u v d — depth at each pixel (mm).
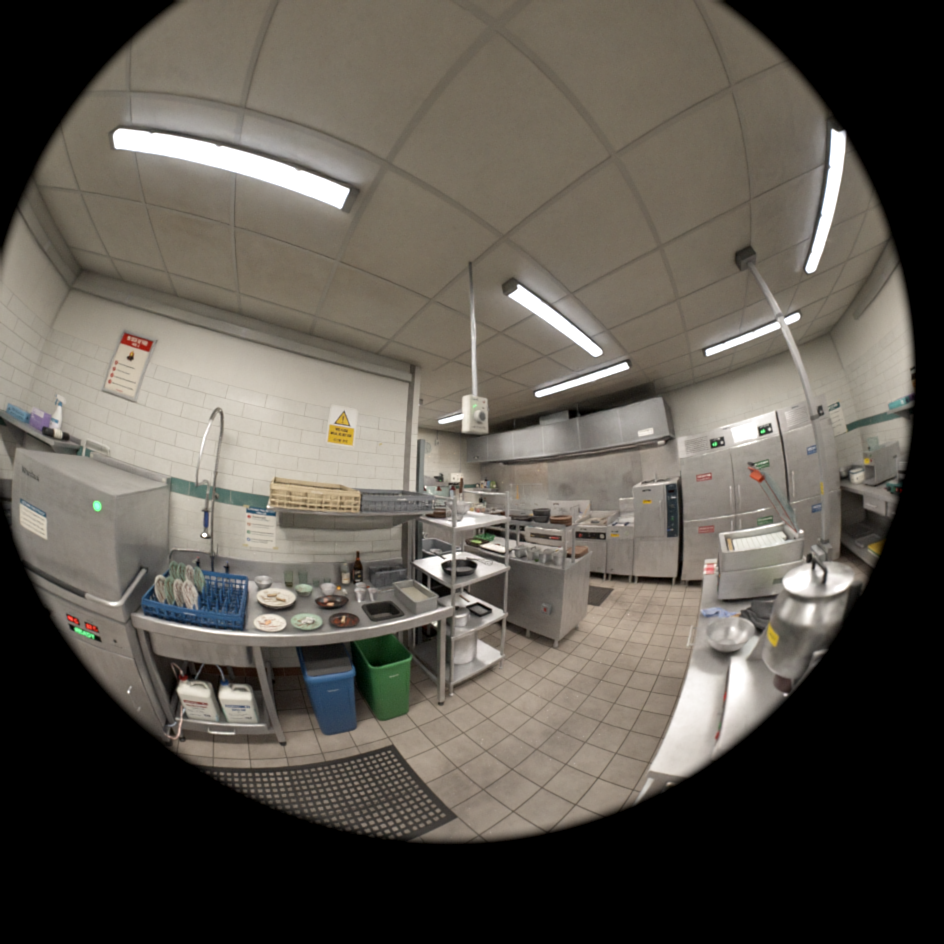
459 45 316
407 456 2045
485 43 306
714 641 276
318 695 535
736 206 535
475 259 1163
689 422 2682
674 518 2054
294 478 1459
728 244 735
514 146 627
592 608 1865
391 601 1174
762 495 1215
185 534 858
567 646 1322
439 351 2098
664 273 1066
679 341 1723
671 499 2170
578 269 1164
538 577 1754
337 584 1307
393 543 1717
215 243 875
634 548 2320
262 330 1583
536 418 4524
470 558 1733
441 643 1018
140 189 412
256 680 622
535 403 3559
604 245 988
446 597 1698
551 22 212
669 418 2581
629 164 590
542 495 4502
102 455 575
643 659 839
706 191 553
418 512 1438
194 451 1076
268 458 1390
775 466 1174
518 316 1605
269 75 298
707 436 1972
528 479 4883
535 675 1034
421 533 1929
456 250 1112
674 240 844
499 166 707
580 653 1179
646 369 2330
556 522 1847
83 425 520
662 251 929
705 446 1965
